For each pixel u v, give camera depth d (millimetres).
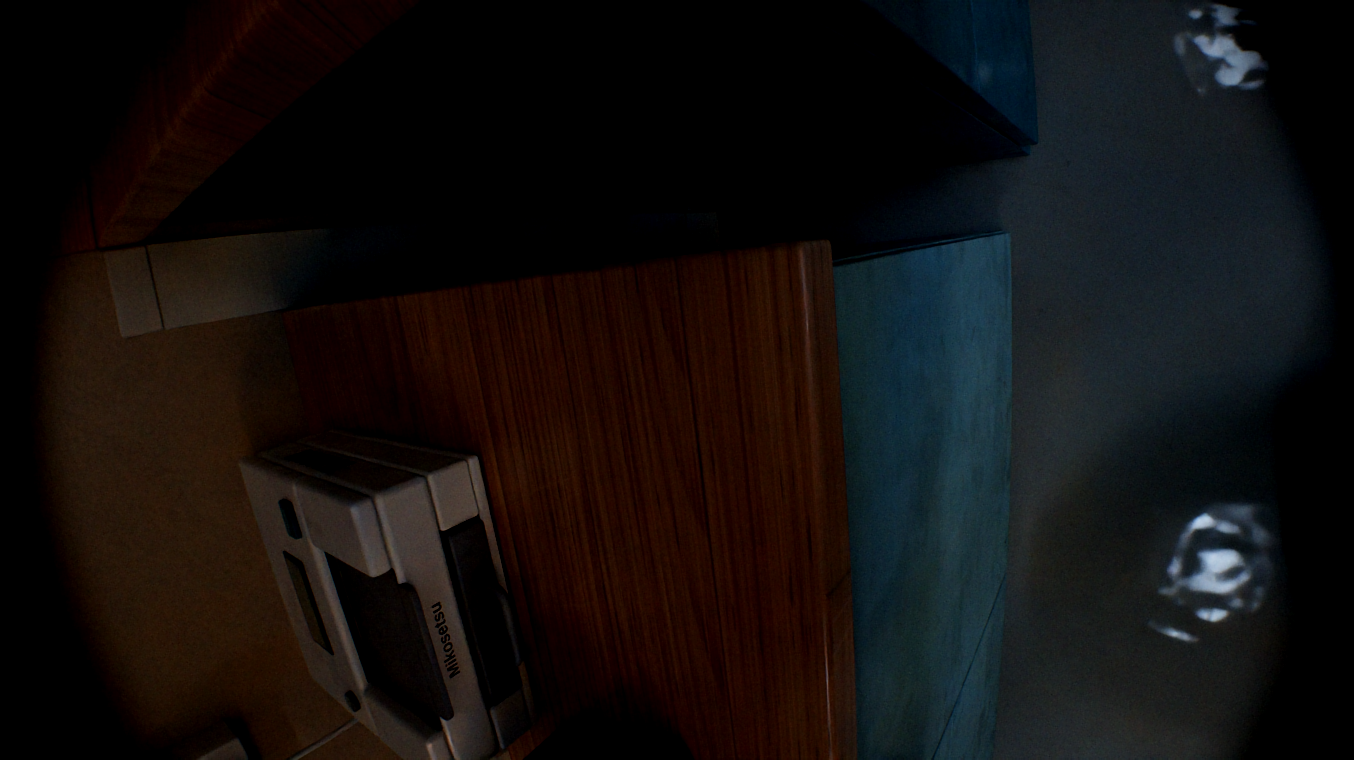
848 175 857
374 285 608
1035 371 852
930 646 509
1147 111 684
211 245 483
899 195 903
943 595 534
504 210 738
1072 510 867
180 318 467
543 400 328
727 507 269
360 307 430
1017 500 914
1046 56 735
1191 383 733
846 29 256
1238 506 728
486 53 224
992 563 752
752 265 229
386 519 326
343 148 330
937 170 861
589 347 295
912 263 408
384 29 161
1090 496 846
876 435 364
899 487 406
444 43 207
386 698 391
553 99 303
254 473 414
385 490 327
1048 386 846
